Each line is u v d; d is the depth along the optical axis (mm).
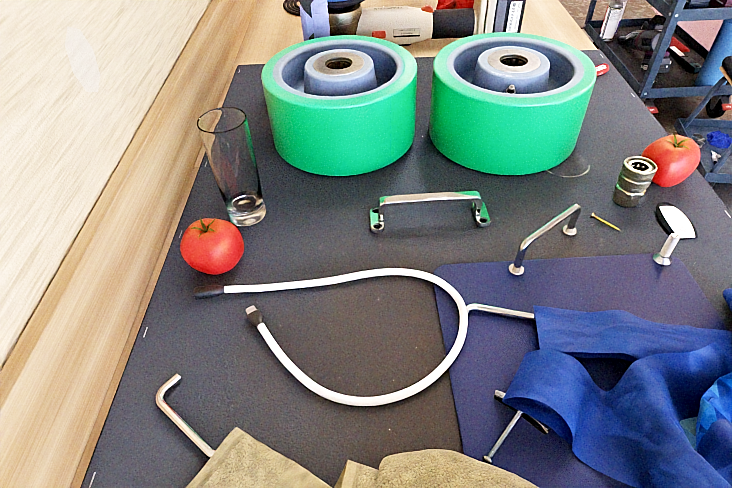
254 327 488
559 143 612
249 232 584
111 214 474
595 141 688
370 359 457
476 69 636
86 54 476
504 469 380
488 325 474
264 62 930
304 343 472
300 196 628
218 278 535
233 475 377
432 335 473
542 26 998
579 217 581
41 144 407
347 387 438
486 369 441
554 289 502
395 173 654
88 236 445
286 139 634
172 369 458
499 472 343
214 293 508
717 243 543
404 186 634
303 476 369
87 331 428
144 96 597
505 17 896
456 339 453
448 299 498
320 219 596
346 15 888
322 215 601
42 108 410
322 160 627
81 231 450
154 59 629
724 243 543
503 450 390
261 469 376
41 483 363
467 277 518
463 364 445
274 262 549
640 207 589
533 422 404
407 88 605
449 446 398
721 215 574
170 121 623
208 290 508
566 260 529
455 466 351
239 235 527
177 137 644
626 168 559
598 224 572
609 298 491
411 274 520
